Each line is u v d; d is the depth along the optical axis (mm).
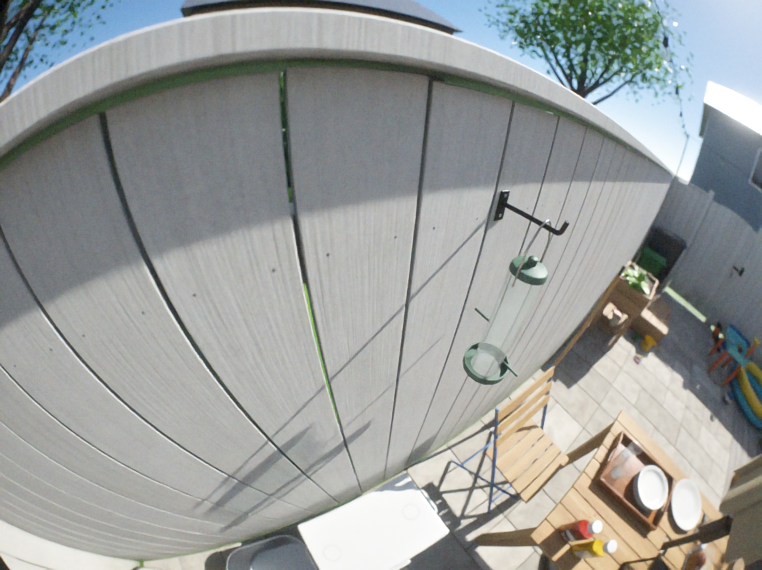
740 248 1804
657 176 1316
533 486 939
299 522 1075
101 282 145
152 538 430
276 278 258
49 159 71
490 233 423
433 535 838
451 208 340
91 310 146
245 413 355
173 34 80
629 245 1795
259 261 236
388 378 517
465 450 1500
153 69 86
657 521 465
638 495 576
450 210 341
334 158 221
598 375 1947
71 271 120
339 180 236
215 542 725
